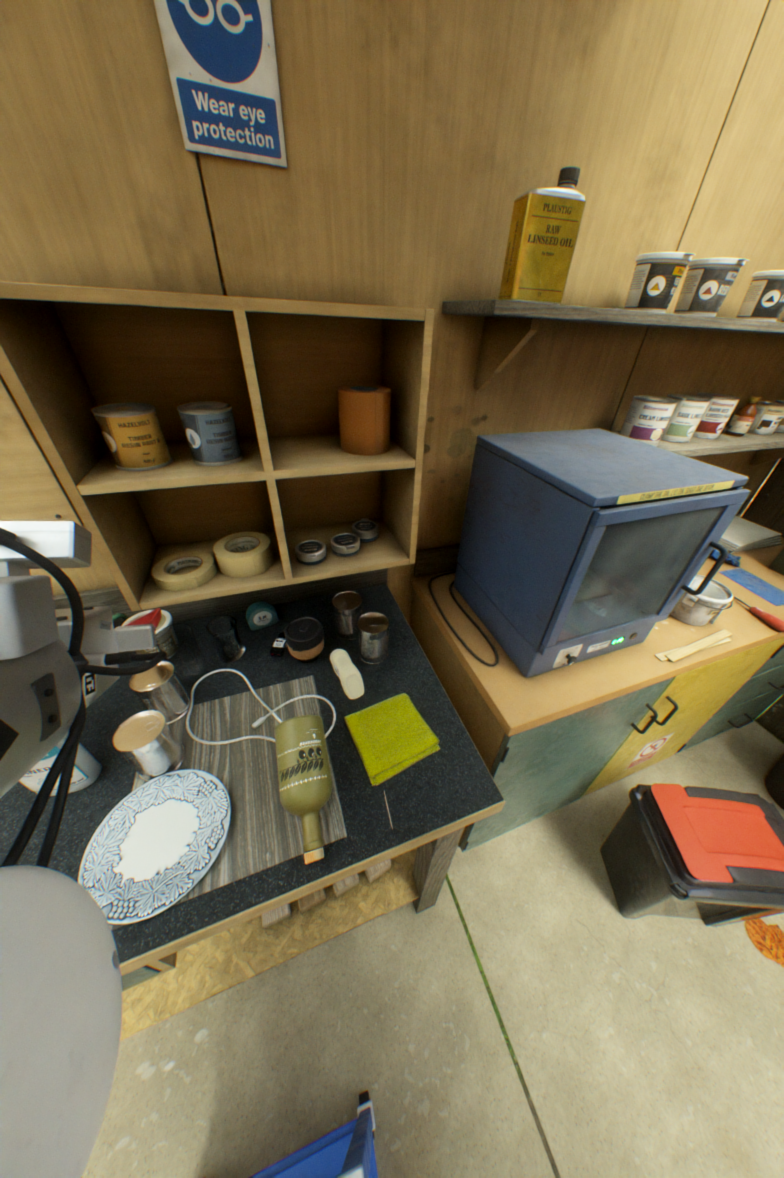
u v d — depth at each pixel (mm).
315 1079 923
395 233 689
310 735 626
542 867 1306
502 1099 912
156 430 602
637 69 674
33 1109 102
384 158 626
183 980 931
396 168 638
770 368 1244
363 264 699
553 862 1320
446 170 662
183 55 497
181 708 746
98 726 732
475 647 956
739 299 1041
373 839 595
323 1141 747
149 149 535
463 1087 923
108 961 143
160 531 841
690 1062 971
